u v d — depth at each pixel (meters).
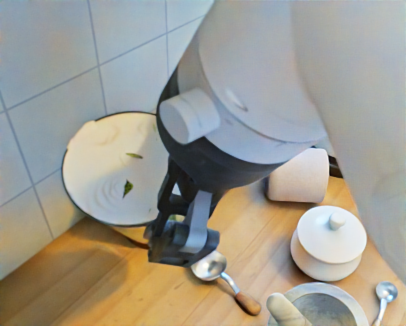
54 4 0.381
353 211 0.674
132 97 0.529
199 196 0.251
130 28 0.473
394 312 0.570
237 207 0.626
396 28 0.109
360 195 0.136
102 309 0.485
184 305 0.510
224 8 0.155
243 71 0.157
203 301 0.519
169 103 0.171
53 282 0.492
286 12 0.131
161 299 0.508
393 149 0.117
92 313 0.479
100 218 0.300
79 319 0.472
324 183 0.615
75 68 0.433
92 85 0.463
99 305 0.487
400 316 0.569
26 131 0.417
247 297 0.521
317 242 0.529
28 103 0.404
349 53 0.118
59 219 0.517
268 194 0.616
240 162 0.209
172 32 0.538
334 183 0.705
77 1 0.399
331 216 0.529
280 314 0.388
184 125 0.173
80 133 0.314
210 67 0.170
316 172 0.610
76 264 0.512
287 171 0.599
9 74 0.374
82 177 0.305
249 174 0.225
